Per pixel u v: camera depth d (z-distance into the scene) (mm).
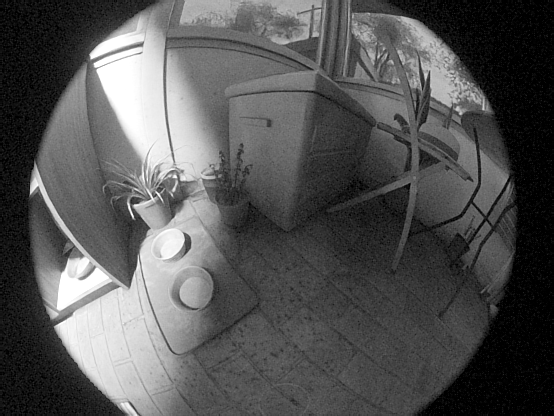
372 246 508
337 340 254
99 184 245
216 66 359
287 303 338
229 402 120
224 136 626
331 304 335
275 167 429
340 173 603
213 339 242
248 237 503
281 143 368
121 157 329
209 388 139
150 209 395
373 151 835
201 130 530
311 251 478
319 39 480
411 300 305
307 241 511
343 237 541
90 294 156
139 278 307
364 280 390
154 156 429
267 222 569
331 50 527
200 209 595
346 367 191
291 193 428
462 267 352
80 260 172
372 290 360
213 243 459
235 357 218
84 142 130
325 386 158
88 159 168
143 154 401
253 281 380
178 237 439
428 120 394
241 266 413
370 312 304
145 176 357
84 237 136
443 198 500
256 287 367
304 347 246
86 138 136
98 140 208
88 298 147
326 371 191
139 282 298
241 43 316
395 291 345
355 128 482
